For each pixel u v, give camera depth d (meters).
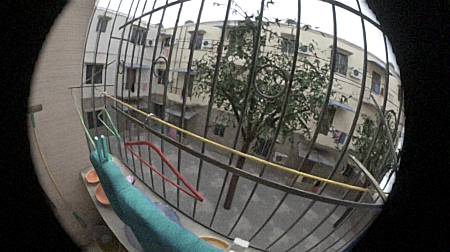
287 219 4.039
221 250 0.076
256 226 3.791
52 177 0.329
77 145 0.574
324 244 2.324
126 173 0.775
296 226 3.610
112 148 6.514
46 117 0.326
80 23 0.359
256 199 5.244
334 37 0.205
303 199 5.171
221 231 3.514
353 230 2.194
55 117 0.395
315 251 2.175
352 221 2.714
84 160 0.632
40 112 0.274
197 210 4.290
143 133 9.495
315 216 3.944
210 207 4.546
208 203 4.737
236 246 0.057
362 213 2.338
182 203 4.473
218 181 6.209
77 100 0.536
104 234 0.650
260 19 0.285
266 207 4.770
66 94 0.450
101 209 0.428
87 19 0.389
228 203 4.460
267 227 3.725
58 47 0.290
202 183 5.871
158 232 0.081
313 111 1.919
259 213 4.435
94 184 0.556
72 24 0.309
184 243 0.076
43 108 0.296
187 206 4.382
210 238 0.467
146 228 0.113
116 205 0.143
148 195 0.664
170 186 5.220
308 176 0.173
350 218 3.012
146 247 0.132
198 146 9.447
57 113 0.407
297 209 4.546
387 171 1.422
